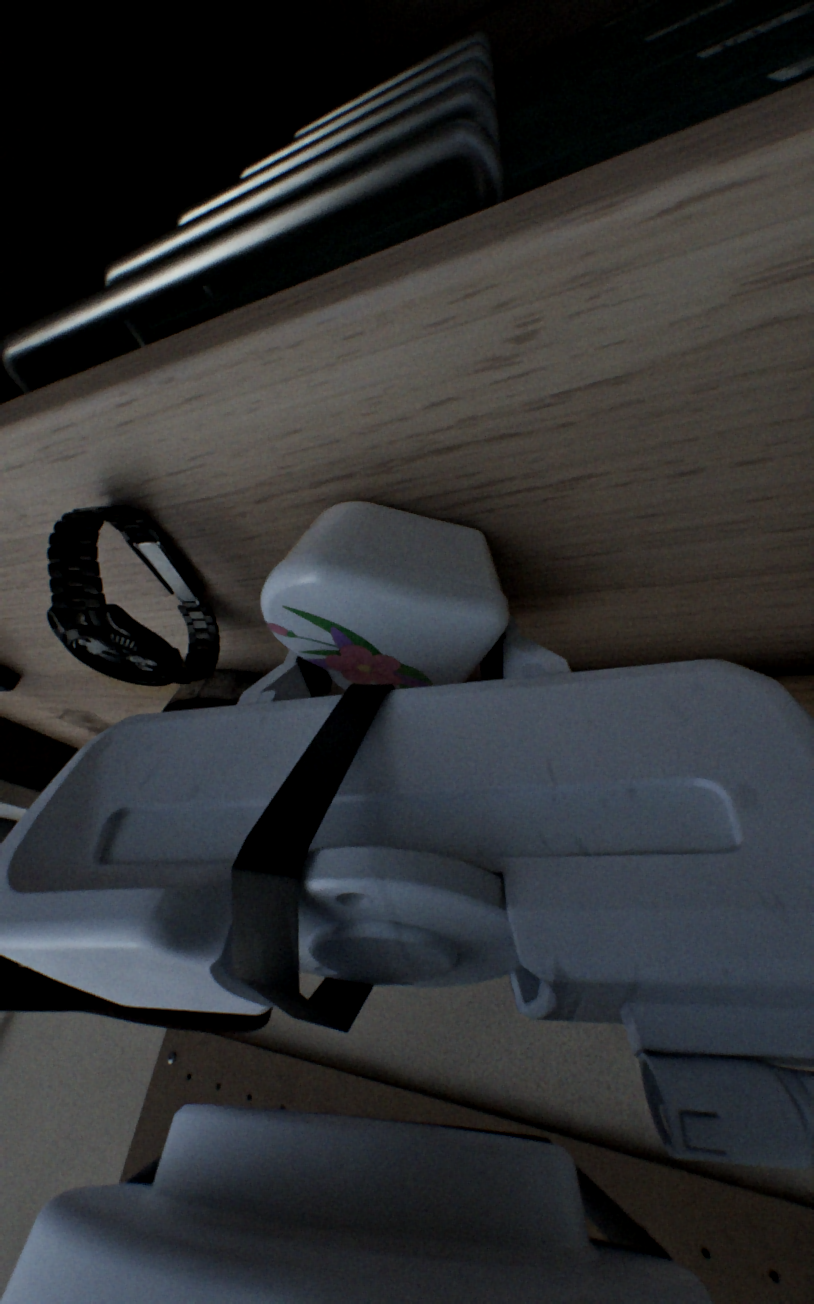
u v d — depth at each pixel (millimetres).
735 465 115
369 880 69
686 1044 66
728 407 103
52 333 179
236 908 74
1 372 518
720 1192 315
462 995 438
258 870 73
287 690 161
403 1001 451
